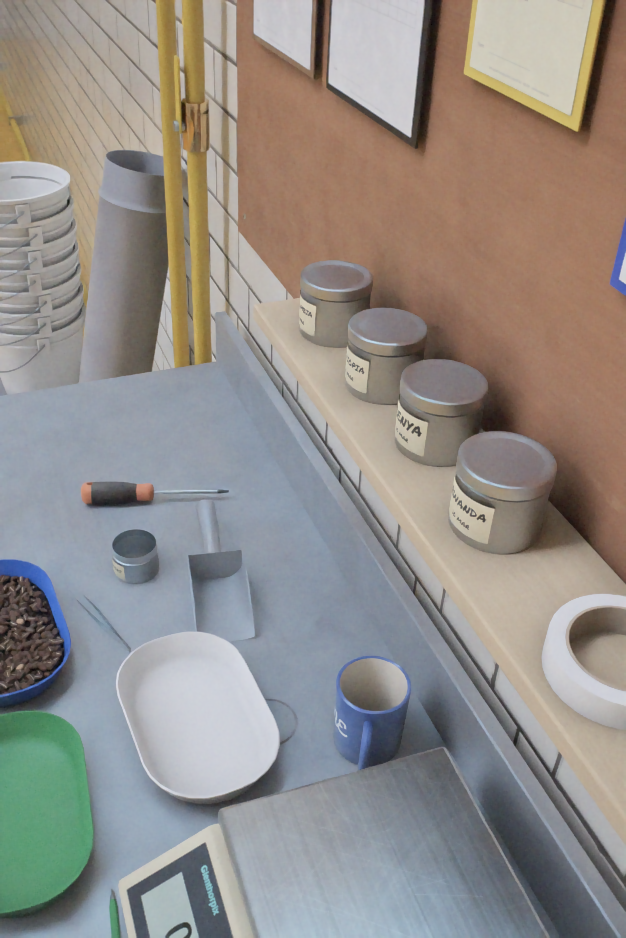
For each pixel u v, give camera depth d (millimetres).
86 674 1087
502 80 723
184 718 1039
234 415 1545
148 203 1801
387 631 1129
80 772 956
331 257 1159
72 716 1037
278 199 1304
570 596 699
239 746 1012
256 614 1178
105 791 961
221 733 1024
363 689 1030
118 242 1839
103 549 1264
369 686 1028
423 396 792
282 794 839
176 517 1326
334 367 959
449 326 906
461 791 849
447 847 803
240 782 975
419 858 793
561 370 744
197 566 1208
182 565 1246
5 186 2442
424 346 892
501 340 821
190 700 1060
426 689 1048
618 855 832
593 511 740
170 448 1461
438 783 855
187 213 1900
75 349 2559
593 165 658
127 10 2077
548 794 934
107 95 2506
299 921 743
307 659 1121
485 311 837
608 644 660
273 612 1183
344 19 966
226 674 1091
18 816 929
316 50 1079
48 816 931
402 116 888
